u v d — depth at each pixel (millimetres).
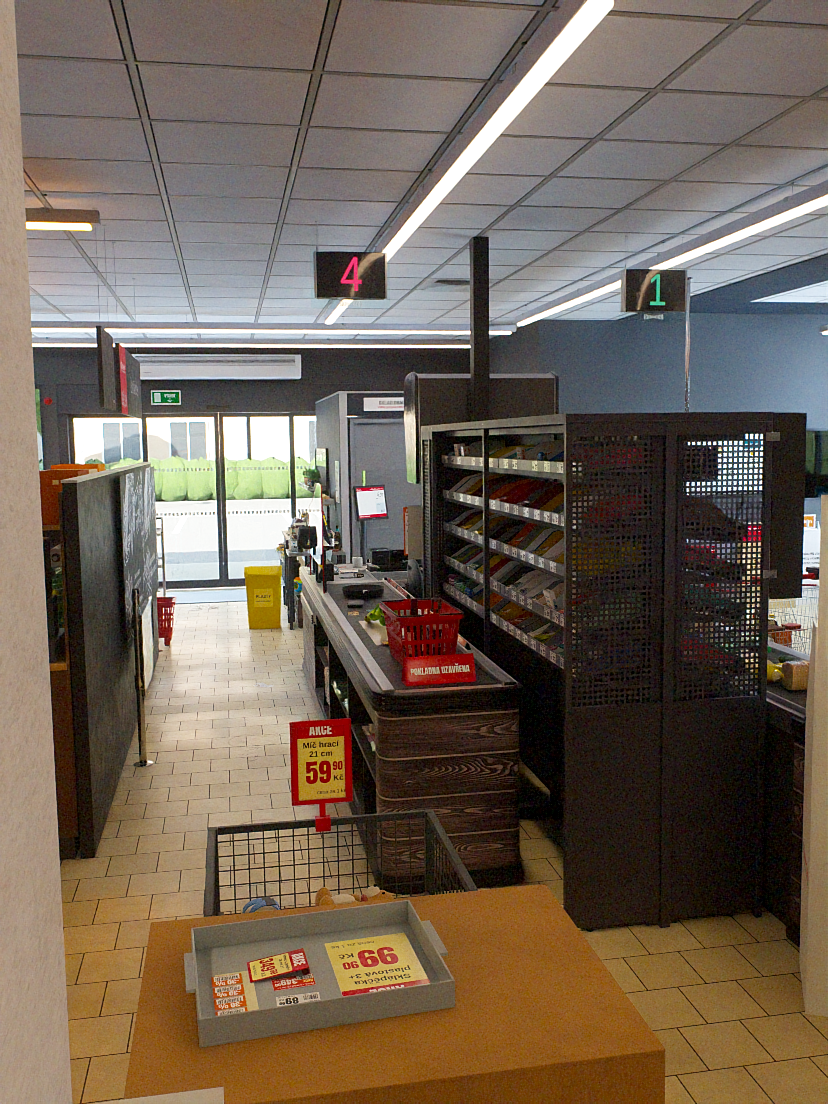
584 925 3750
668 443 3612
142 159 4407
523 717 5414
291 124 3950
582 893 3735
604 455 3584
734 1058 2998
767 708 3821
